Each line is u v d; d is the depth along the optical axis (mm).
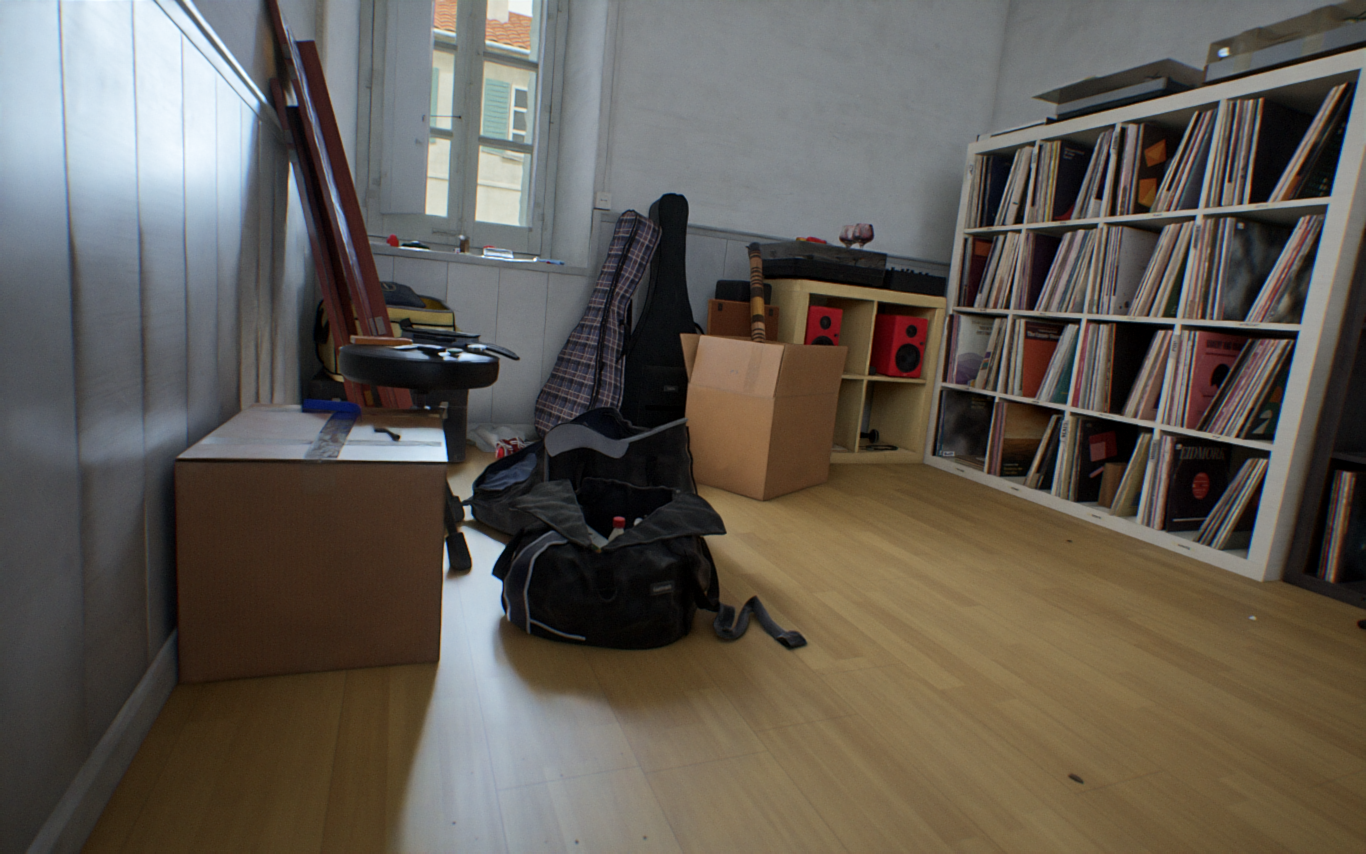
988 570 1911
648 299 2922
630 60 2913
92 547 764
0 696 595
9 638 606
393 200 2948
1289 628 1700
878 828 884
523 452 2043
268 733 944
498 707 1060
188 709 978
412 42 2812
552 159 3279
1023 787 993
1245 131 2121
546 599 1259
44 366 650
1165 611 1731
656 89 2977
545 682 1143
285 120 1709
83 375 730
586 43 3020
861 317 3177
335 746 932
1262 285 2220
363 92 2929
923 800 945
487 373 1591
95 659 782
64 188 677
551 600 1248
